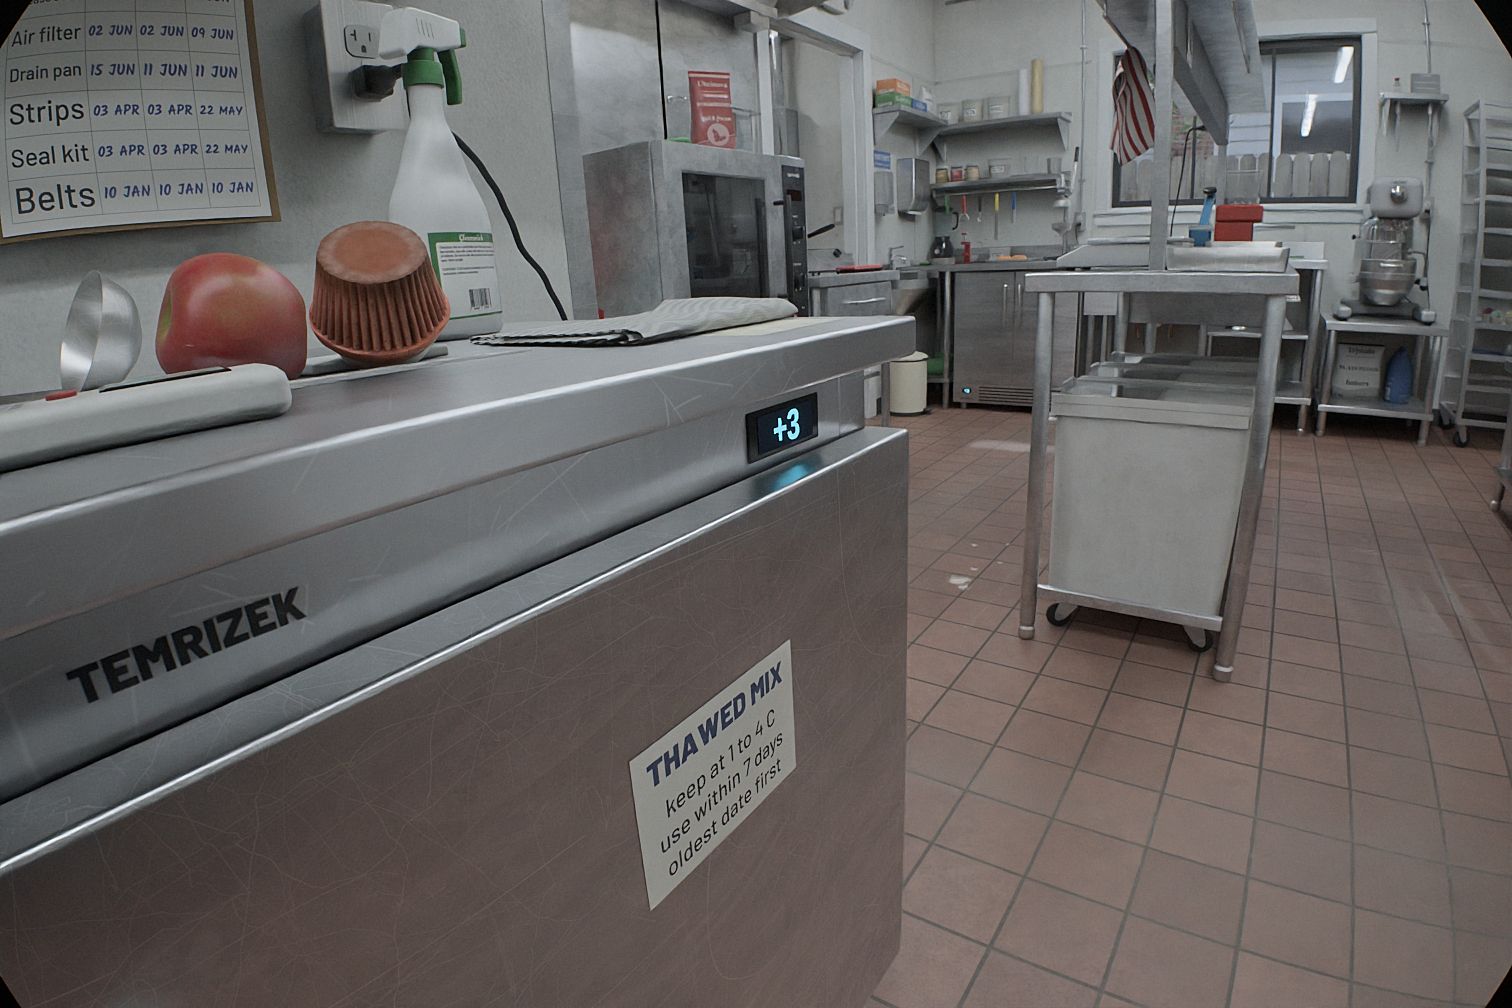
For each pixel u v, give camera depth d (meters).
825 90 4.349
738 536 0.426
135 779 0.205
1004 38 4.571
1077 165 4.566
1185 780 1.348
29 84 0.439
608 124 2.698
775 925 0.531
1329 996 0.883
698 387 0.375
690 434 0.444
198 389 0.258
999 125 4.602
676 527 0.401
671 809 0.408
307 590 0.274
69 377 0.449
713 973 0.470
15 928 0.166
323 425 0.255
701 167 2.154
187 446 0.237
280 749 0.231
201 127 0.553
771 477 0.486
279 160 0.628
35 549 0.168
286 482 0.221
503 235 0.836
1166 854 1.179
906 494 0.614
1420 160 3.509
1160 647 1.822
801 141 4.534
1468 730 1.367
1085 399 1.727
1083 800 1.326
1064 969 0.994
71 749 0.212
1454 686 1.521
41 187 0.466
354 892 0.258
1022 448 3.773
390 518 0.298
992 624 1.998
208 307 0.305
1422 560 2.176
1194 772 1.367
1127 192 6.713
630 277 2.207
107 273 0.533
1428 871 1.050
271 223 0.633
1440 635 1.738
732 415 0.476
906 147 4.671
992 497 3.041
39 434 0.225
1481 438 3.542
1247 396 1.709
